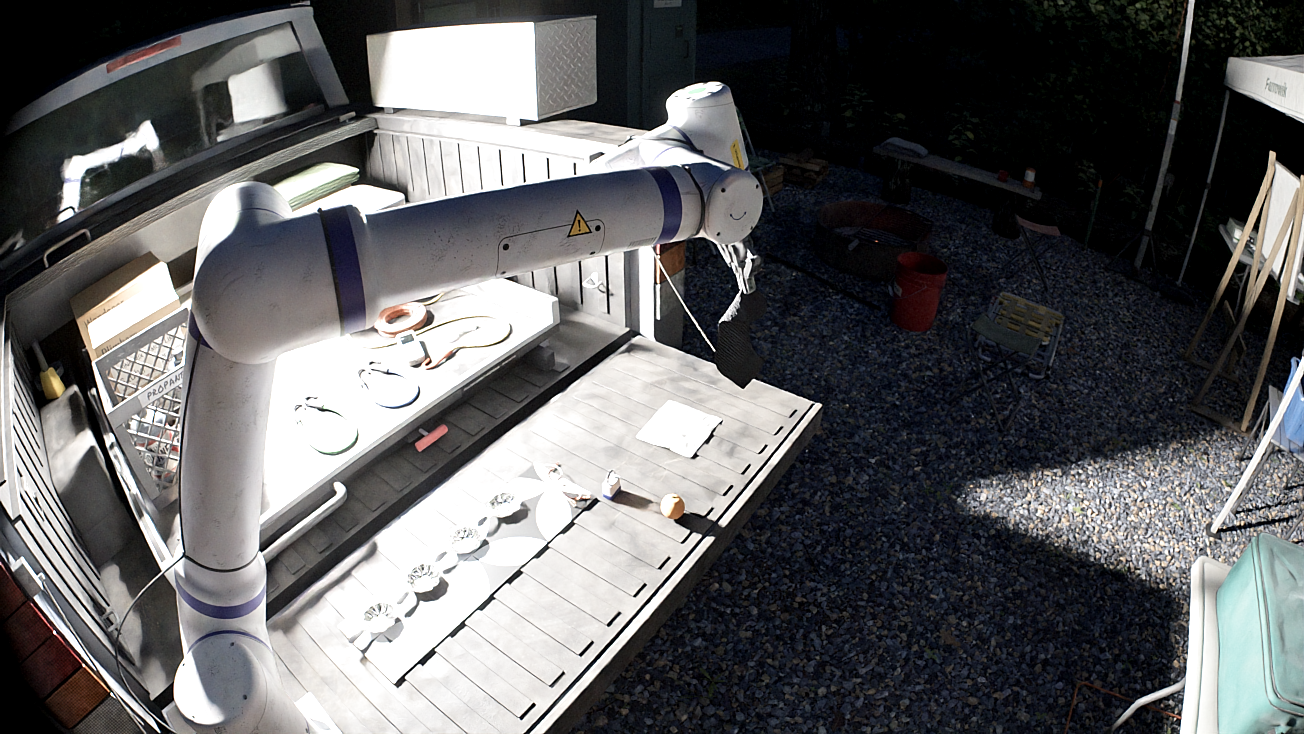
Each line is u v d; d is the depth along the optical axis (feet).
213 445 2.062
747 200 2.645
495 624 3.593
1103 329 12.292
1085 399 10.201
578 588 3.855
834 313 12.245
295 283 1.645
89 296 4.408
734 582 7.201
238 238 1.573
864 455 9.003
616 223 2.338
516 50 5.429
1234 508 7.628
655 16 17.066
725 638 6.586
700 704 5.934
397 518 4.256
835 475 8.667
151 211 4.847
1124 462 8.817
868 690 6.014
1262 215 9.034
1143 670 5.776
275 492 3.909
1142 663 5.860
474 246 2.028
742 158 3.174
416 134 6.639
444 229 1.961
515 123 5.911
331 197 6.150
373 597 3.644
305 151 6.295
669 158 2.755
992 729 5.509
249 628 2.459
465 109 6.174
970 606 6.848
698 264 13.782
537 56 5.391
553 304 5.658
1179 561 7.061
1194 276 14.776
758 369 4.204
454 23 6.152
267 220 1.737
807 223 15.925
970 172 15.967
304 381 4.985
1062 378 10.689
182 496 2.140
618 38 16.798
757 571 7.346
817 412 5.361
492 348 5.440
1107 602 6.661
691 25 18.817
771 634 6.613
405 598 3.606
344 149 7.351
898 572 7.305
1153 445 9.158
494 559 3.987
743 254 3.516
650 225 2.440
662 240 2.565
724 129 3.022
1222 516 7.183
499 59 5.593
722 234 2.652
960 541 7.671
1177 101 11.815
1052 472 8.653
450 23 6.238
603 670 3.415
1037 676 5.948
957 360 11.046
